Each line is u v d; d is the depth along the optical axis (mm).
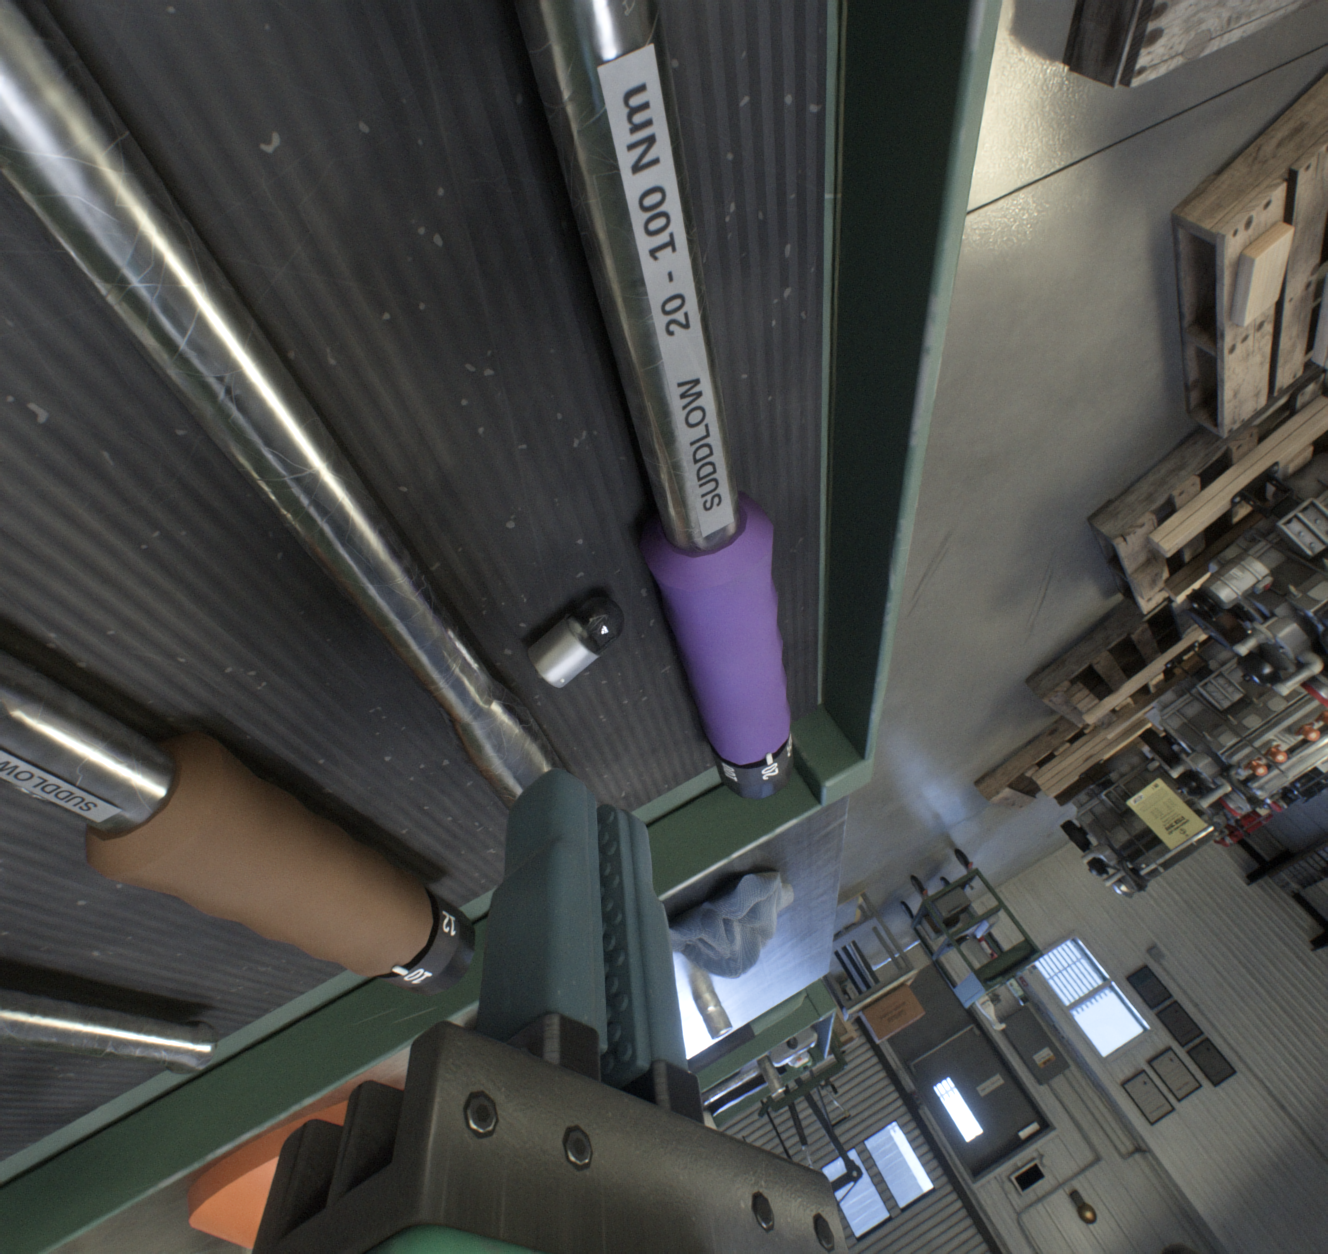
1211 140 1489
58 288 116
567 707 264
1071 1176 7584
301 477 132
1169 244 1664
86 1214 320
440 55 116
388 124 120
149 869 170
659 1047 122
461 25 115
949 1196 7600
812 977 863
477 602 206
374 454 160
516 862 145
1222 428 2173
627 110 111
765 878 447
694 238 134
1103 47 1131
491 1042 90
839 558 262
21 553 141
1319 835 7882
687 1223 94
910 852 5098
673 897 409
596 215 125
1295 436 2315
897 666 2676
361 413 152
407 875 262
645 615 246
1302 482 2454
